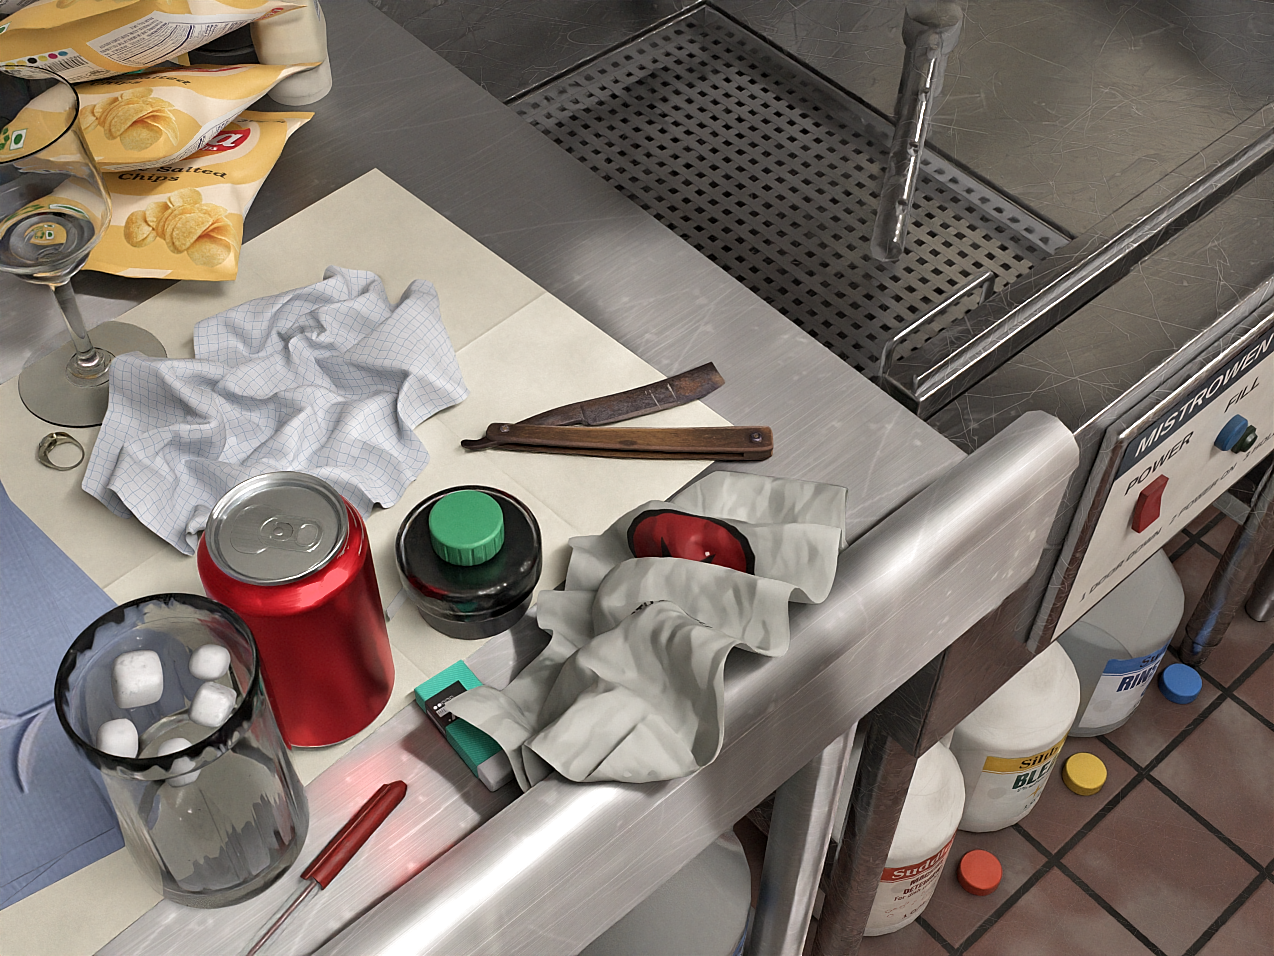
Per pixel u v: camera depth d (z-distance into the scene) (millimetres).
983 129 1134
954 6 1120
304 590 582
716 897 1004
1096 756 1656
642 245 878
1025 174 1102
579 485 765
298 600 582
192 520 710
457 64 1174
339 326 804
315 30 907
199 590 721
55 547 733
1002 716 1446
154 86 806
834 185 1233
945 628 741
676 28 1223
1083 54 1195
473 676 680
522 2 1227
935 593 697
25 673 687
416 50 992
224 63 980
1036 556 773
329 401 783
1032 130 1134
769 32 1206
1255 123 958
